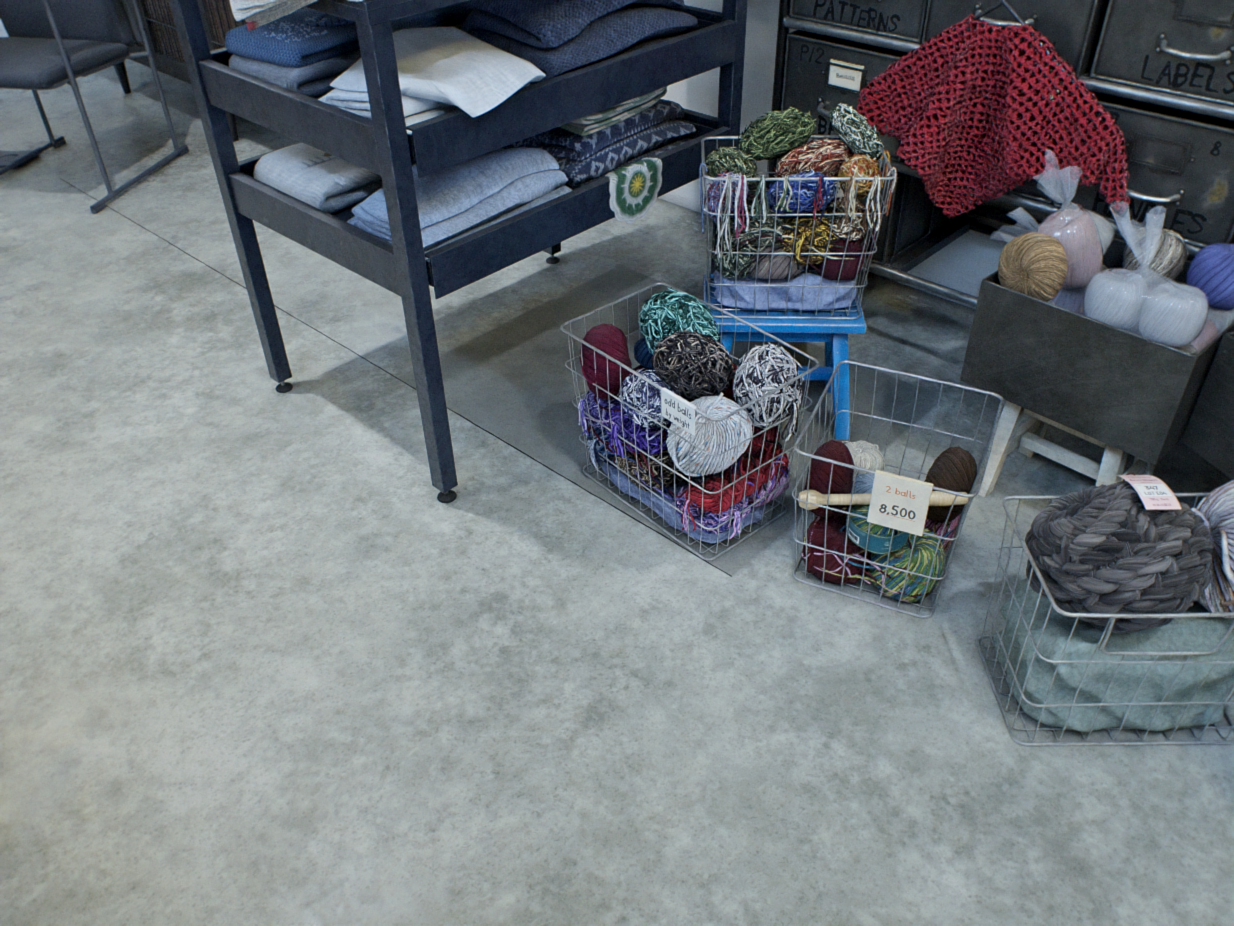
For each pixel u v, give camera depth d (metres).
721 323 2.146
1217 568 1.544
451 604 1.920
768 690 1.744
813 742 1.658
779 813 1.555
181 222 3.321
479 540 2.063
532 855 1.506
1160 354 1.678
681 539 2.055
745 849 1.508
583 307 2.824
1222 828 1.522
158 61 3.960
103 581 1.986
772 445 2.008
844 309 2.183
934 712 1.701
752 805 1.567
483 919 1.430
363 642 1.848
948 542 1.968
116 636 1.870
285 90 1.865
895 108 2.148
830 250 2.051
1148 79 1.860
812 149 2.033
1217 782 1.585
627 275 2.971
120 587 1.972
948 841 1.513
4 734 1.698
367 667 1.801
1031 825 1.532
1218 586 1.547
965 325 2.710
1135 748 1.638
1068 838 1.513
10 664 1.820
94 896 1.467
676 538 2.051
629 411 1.961
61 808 1.584
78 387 2.543
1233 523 1.513
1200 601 1.599
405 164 1.716
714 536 2.019
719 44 2.179
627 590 1.942
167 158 3.714
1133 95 1.882
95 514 2.149
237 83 1.949
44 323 2.804
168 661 1.820
